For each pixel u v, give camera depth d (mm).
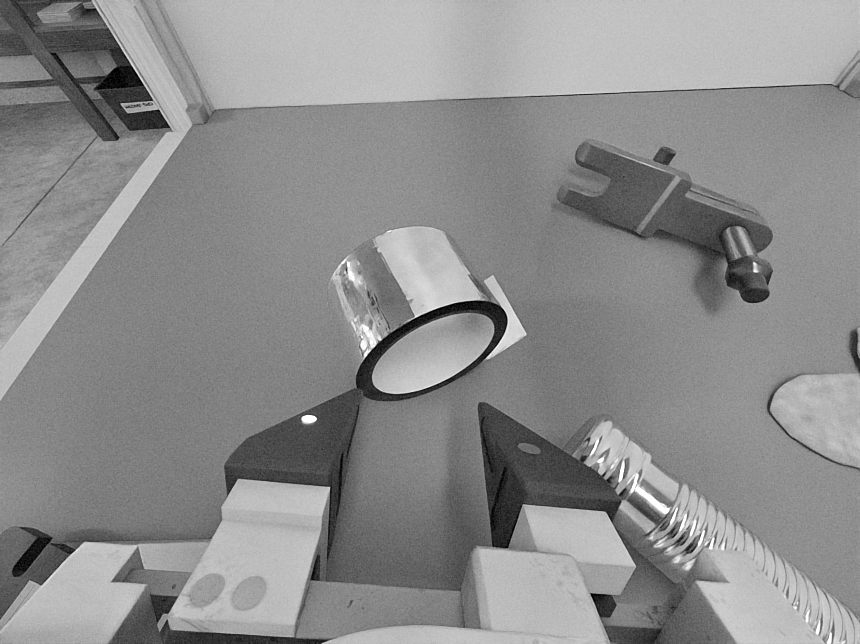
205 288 298
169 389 246
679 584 91
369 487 207
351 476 211
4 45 1790
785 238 312
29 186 1959
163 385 248
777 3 400
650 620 86
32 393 248
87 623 68
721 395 232
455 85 463
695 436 218
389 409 233
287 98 472
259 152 417
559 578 69
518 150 403
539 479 94
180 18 400
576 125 430
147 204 366
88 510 204
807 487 200
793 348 250
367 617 70
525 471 98
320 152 413
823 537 187
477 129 432
